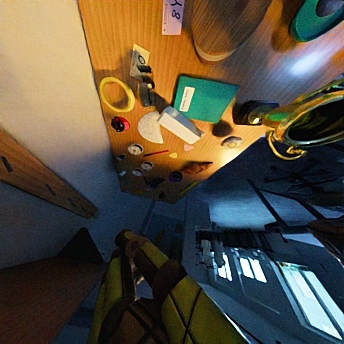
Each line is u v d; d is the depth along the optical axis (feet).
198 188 6.902
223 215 10.272
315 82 0.669
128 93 0.862
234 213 9.304
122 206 6.307
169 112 0.791
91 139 1.173
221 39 0.426
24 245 0.976
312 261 7.367
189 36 0.616
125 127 1.121
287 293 8.701
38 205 0.933
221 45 0.438
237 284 12.236
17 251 0.938
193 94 0.812
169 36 0.629
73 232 1.667
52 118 0.748
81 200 1.399
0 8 0.424
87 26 0.657
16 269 0.906
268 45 0.590
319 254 7.227
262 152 3.872
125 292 0.173
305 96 0.470
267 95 0.761
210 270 16.596
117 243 0.272
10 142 0.571
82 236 1.750
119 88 0.901
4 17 0.439
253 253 10.991
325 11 0.470
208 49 0.452
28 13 0.485
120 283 0.188
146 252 0.223
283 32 0.550
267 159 4.078
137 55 0.716
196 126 1.021
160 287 0.165
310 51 0.581
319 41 0.552
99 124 1.186
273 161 4.101
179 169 1.664
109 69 0.809
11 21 0.456
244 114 0.803
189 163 1.507
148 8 0.567
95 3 0.585
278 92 0.738
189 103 0.866
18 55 0.509
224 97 0.791
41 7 0.510
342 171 3.892
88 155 1.237
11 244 0.864
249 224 11.038
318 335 6.675
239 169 4.797
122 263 0.237
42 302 0.618
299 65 0.626
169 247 4.929
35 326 0.475
